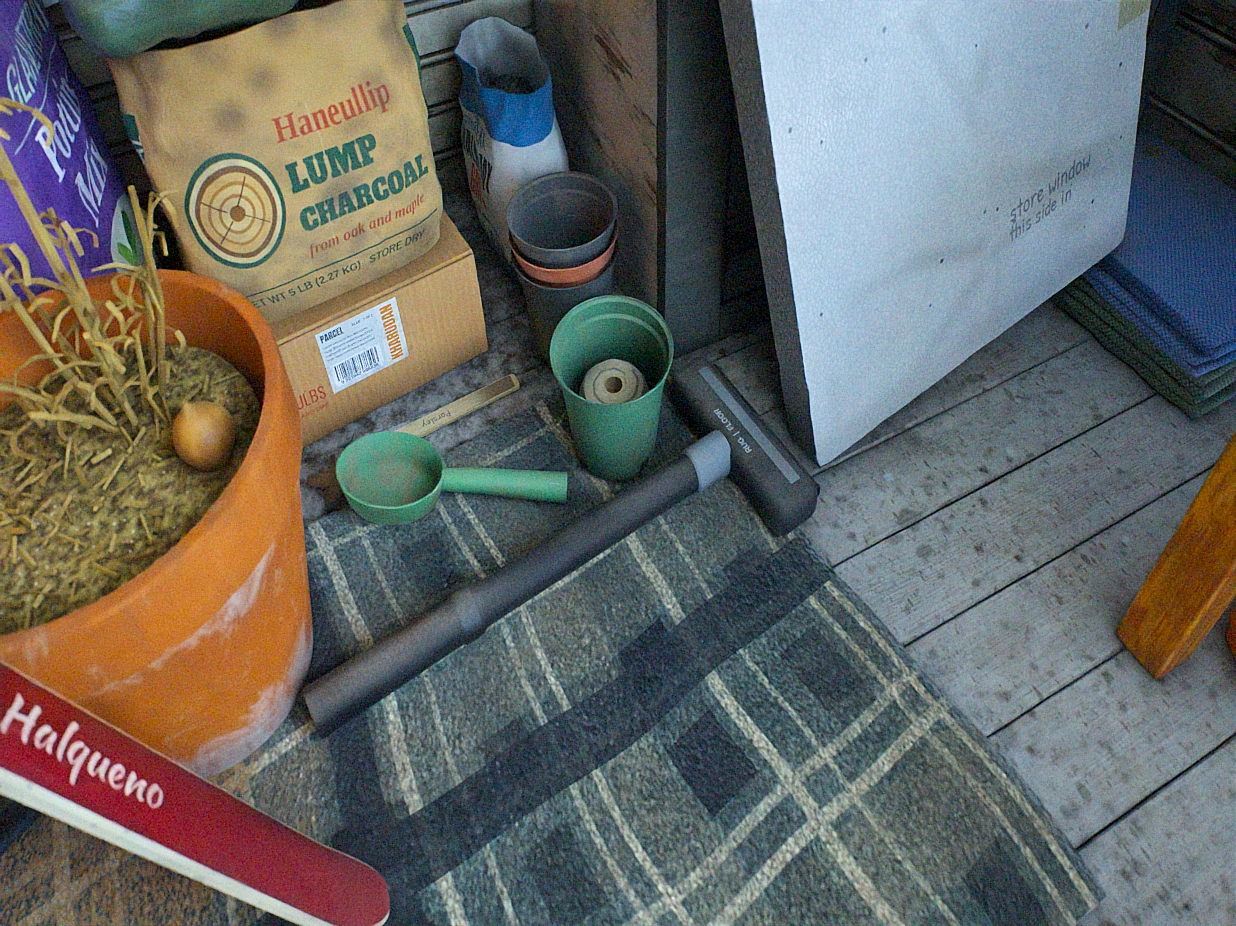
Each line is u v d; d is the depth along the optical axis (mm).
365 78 702
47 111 635
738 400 784
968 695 650
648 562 728
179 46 695
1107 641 674
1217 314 776
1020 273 784
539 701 653
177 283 582
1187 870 568
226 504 468
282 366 537
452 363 889
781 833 587
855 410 764
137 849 408
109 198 732
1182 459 783
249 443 545
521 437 817
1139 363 845
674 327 862
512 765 624
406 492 774
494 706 652
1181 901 557
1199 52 951
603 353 794
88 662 440
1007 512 754
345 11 670
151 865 591
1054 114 713
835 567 726
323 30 663
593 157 929
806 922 552
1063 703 643
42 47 665
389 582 725
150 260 522
